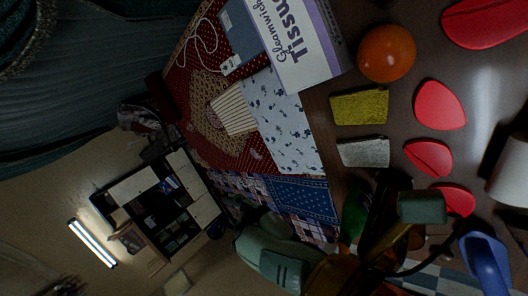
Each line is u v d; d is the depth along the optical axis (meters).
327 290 0.088
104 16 0.630
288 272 0.117
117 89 1.503
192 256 3.776
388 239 0.095
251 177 2.296
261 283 2.612
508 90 0.167
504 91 0.170
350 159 0.362
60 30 0.575
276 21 0.253
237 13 0.705
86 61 0.839
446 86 0.209
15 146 1.334
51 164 2.173
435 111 0.225
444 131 0.236
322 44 0.231
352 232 0.304
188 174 3.484
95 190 2.620
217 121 1.309
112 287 2.574
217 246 3.821
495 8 0.142
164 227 3.091
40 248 2.010
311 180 1.578
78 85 1.017
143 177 2.878
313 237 2.094
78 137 2.053
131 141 3.124
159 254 2.924
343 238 0.298
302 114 0.664
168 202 3.541
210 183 3.654
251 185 2.421
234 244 0.151
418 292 1.407
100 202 2.644
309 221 1.962
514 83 0.162
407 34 0.176
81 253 2.333
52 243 2.095
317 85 0.340
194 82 1.241
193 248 3.850
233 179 2.721
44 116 1.088
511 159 0.169
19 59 0.515
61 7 0.505
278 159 0.897
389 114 0.281
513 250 0.238
